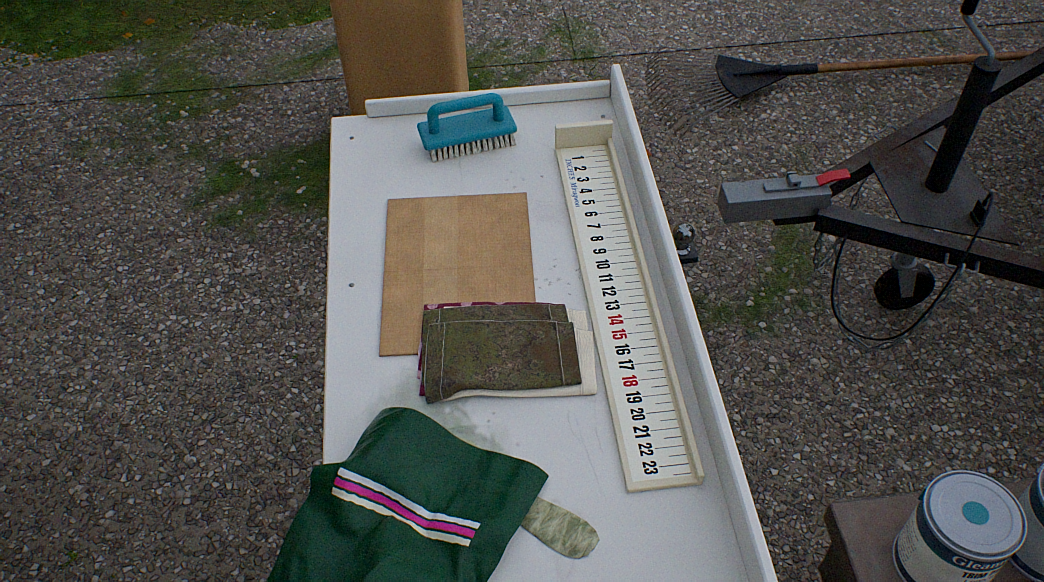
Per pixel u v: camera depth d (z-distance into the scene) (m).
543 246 1.366
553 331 1.245
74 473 2.163
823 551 2.018
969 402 2.261
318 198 2.746
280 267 2.571
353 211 1.418
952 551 1.016
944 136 2.030
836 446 2.186
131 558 2.026
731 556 1.054
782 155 2.844
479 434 1.161
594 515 1.088
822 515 2.073
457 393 1.186
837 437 2.200
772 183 2.075
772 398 2.275
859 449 2.180
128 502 2.113
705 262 2.565
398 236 1.377
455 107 1.444
